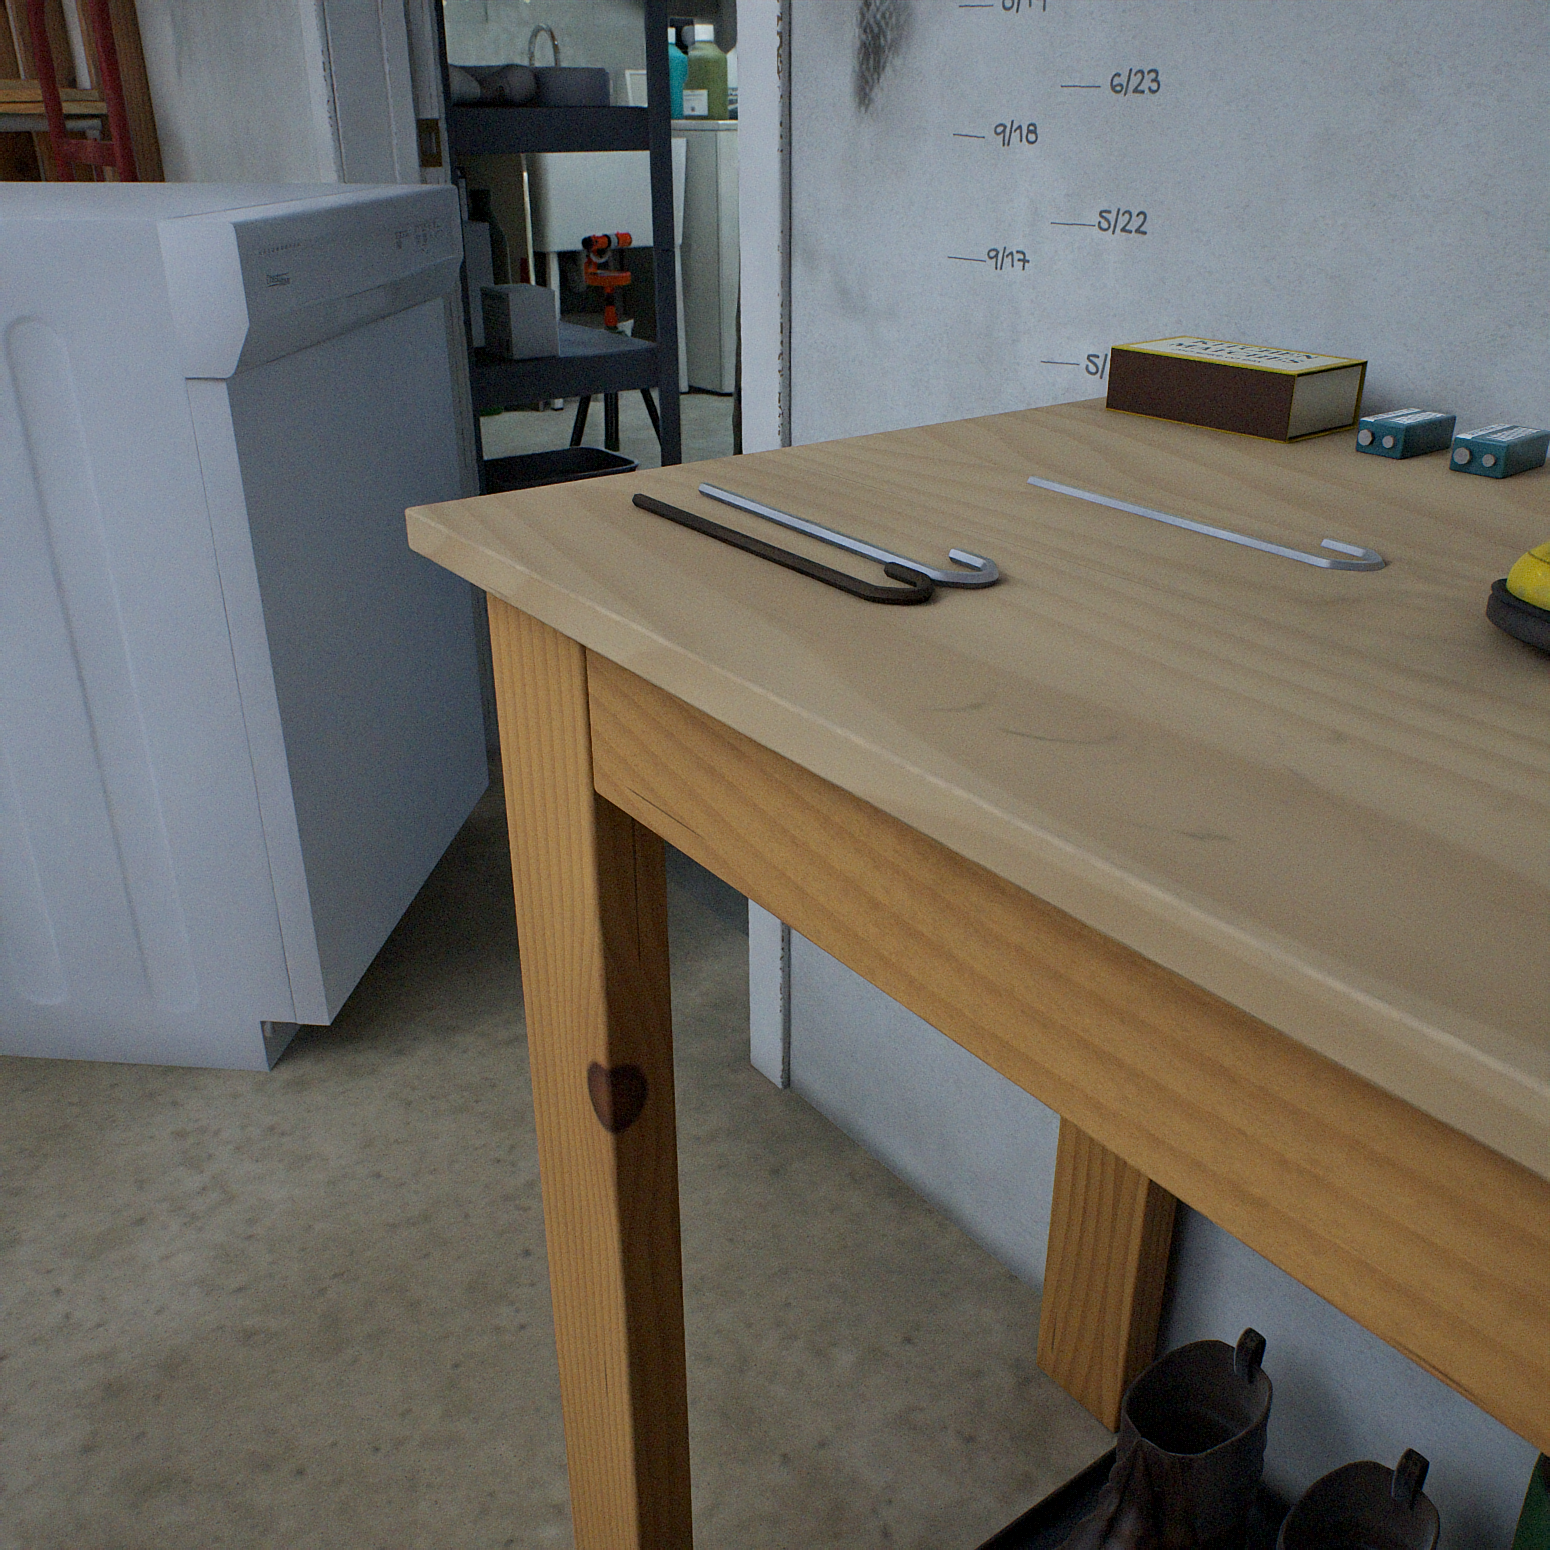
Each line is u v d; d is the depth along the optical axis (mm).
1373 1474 895
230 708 1389
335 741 1523
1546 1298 303
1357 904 316
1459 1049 269
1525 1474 906
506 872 1985
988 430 777
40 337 1256
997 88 968
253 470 1312
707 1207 1380
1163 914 321
